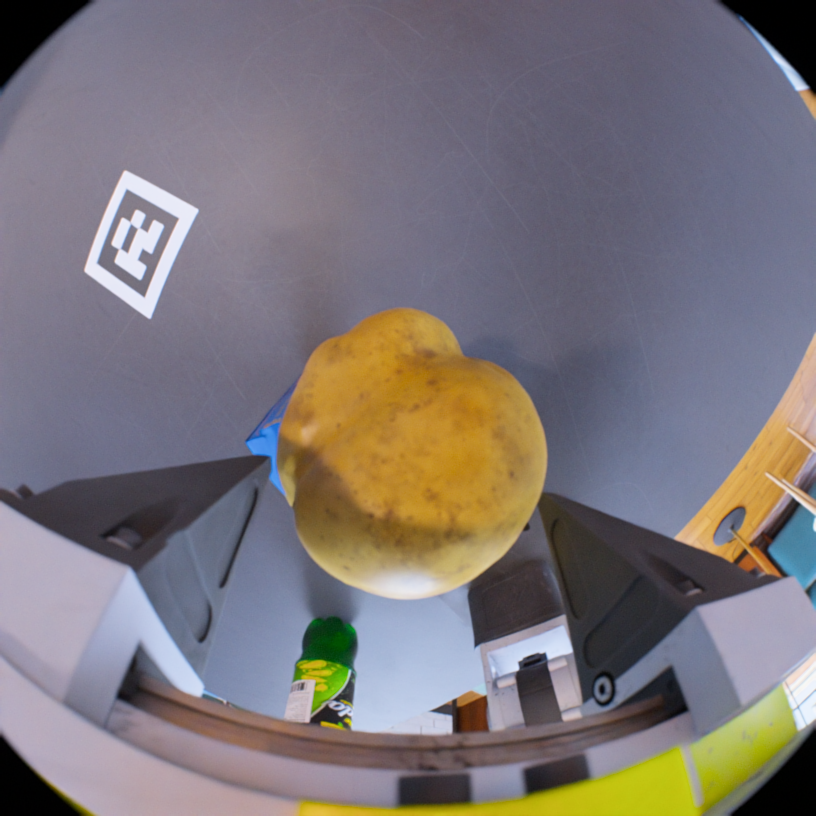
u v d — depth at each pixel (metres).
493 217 0.216
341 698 0.260
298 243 0.222
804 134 0.132
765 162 0.168
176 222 0.211
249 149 0.194
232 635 0.384
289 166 0.201
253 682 0.438
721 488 1.410
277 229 0.218
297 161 0.200
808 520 1.212
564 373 0.256
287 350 0.250
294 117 0.187
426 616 0.355
